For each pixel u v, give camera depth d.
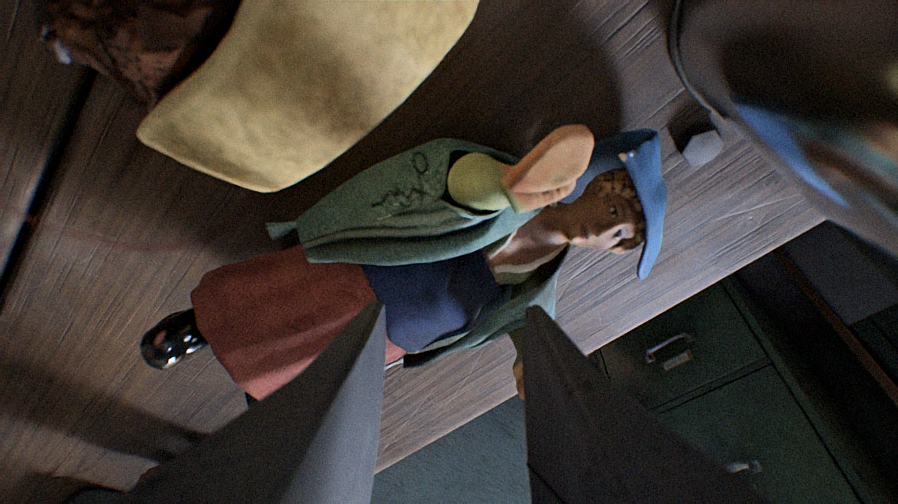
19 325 0.194
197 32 0.062
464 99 0.132
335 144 0.073
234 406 0.232
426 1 0.066
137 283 0.178
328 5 0.059
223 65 0.063
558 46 0.123
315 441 0.053
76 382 0.219
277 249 0.167
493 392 0.224
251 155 0.073
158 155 0.143
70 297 0.183
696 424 1.061
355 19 0.061
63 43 0.069
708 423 1.042
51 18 0.072
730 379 1.057
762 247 0.166
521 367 0.137
